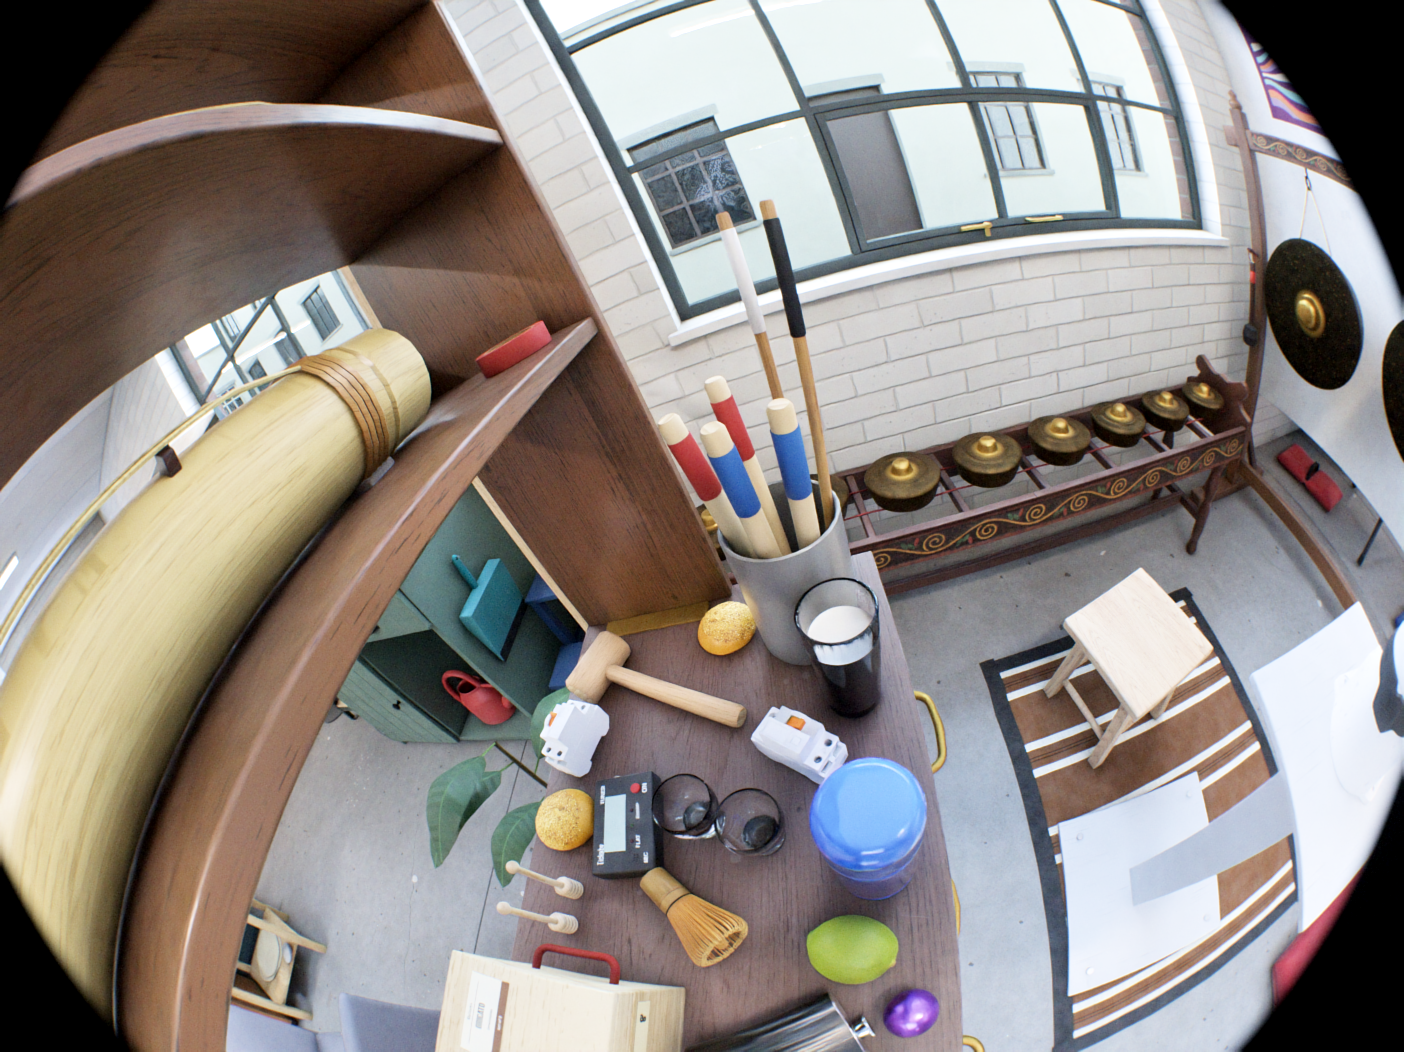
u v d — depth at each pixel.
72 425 0.833
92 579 0.065
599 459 0.504
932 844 0.300
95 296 0.059
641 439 0.485
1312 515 0.572
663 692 0.513
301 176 0.143
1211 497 0.786
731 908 0.325
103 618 0.065
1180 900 0.353
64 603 0.051
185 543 0.107
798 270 1.066
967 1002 0.502
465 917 1.058
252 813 0.071
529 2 0.573
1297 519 0.548
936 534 0.971
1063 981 0.414
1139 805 0.600
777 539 0.495
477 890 1.134
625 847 0.382
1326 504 0.499
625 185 0.949
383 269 0.364
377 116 0.147
